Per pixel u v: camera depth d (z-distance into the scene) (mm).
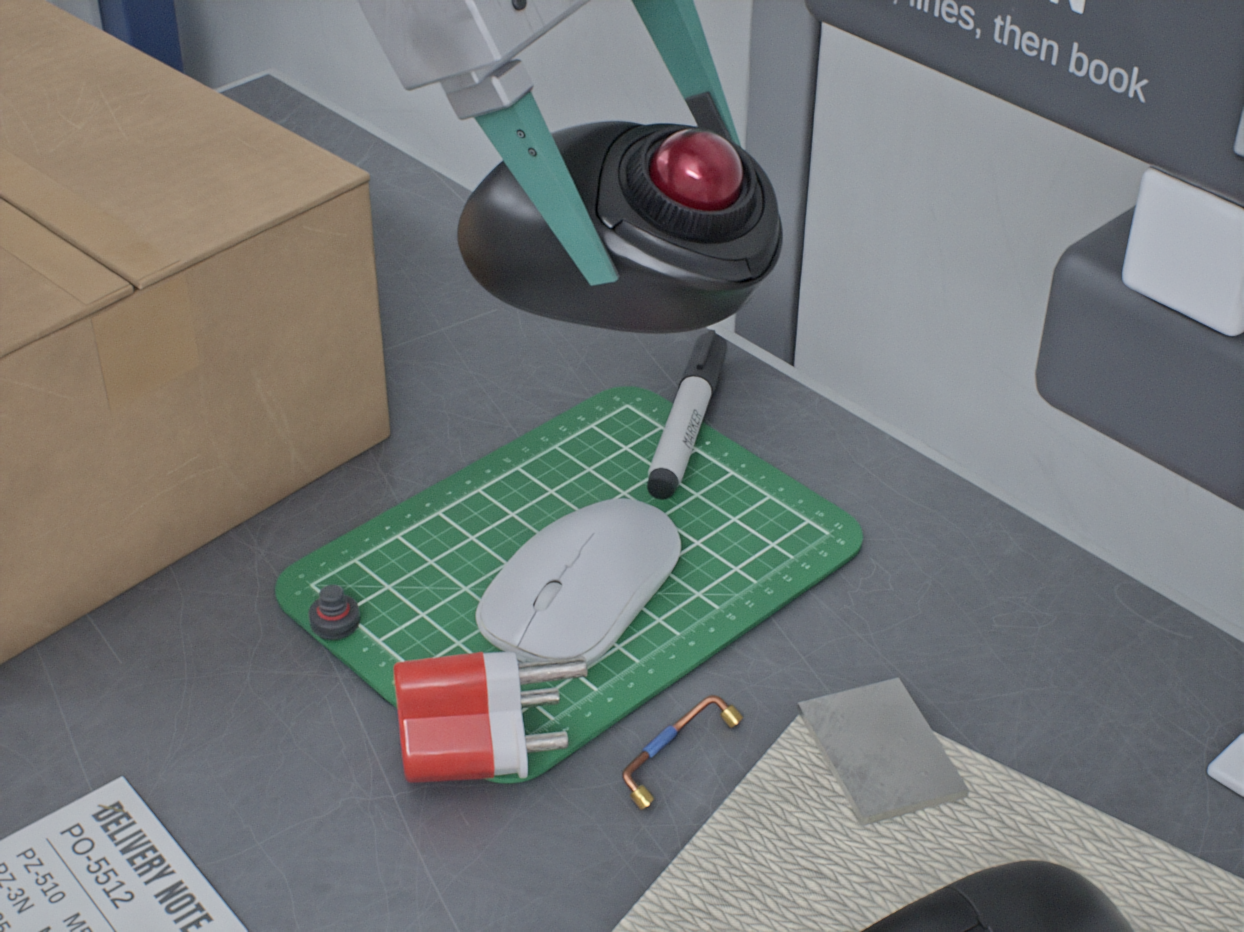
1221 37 348
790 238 993
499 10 612
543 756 772
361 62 1239
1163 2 354
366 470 926
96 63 937
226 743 781
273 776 767
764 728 791
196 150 867
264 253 824
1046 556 880
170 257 793
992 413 943
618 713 792
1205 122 359
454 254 1084
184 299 801
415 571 862
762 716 797
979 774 765
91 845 735
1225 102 354
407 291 1053
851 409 974
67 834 739
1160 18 356
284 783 764
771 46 939
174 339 807
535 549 840
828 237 976
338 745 781
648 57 1020
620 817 752
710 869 725
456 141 1196
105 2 1272
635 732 789
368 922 710
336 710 797
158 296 789
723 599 849
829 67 921
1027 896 666
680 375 991
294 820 749
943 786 753
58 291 772
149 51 1285
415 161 1169
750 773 764
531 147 646
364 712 796
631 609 822
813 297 1006
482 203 706
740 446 938
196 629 835
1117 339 409
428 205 1127
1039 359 431
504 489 909
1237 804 759
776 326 1034
